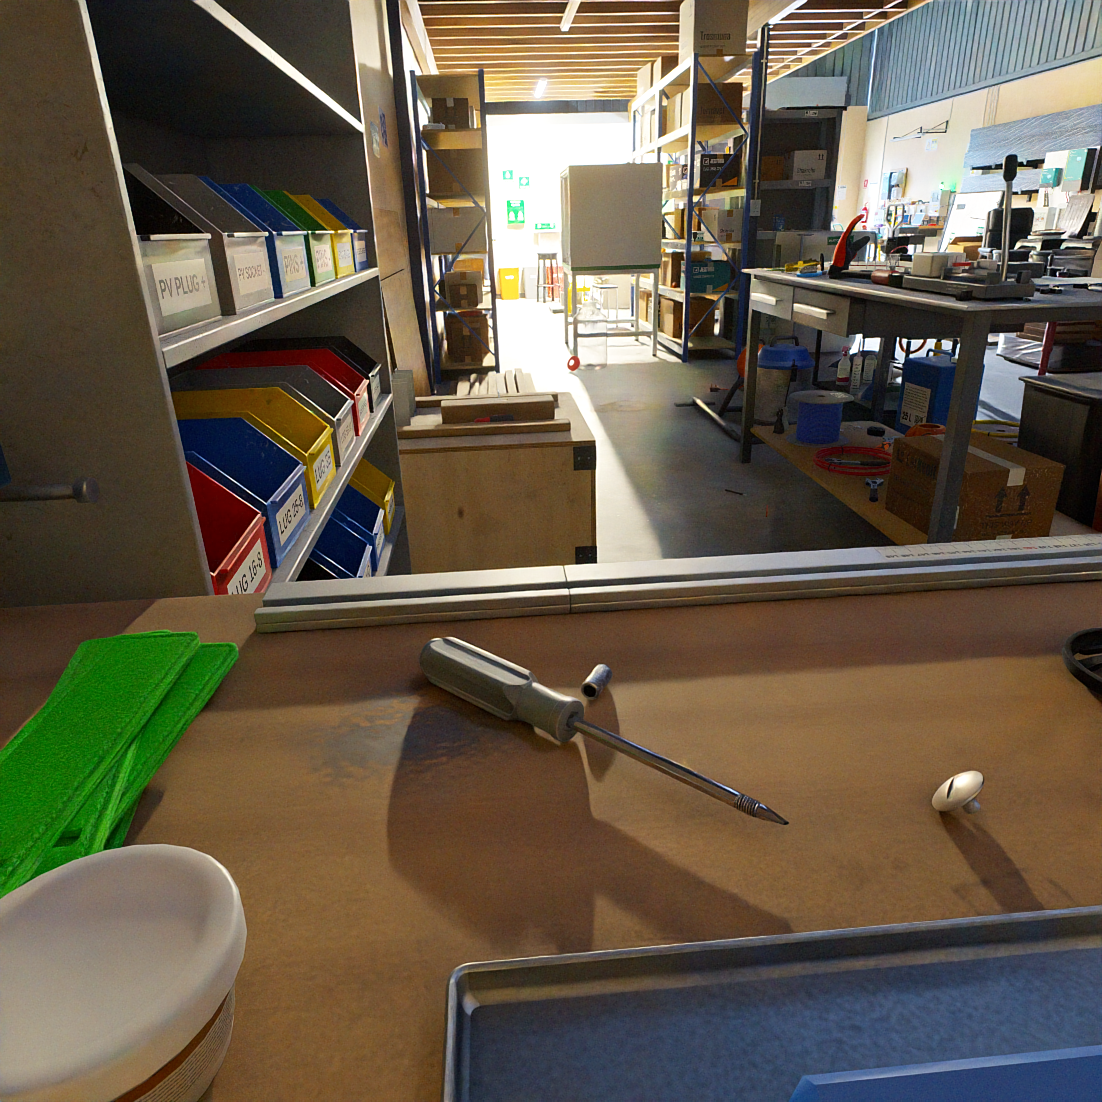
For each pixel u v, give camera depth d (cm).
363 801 31.2
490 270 573.8
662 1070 20.5
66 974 19.4
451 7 683.3
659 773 32.2
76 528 53.4
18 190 45.5
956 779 29.8
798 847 28.2
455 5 682.9
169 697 34.8
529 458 187.4
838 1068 20.5
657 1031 21.5
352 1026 22.4
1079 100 1096.9
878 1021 21.6
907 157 1547.2
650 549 286.2
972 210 1096.4
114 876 22.3
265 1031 22.3
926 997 22.2
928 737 33.9
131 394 50.4
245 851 28.8
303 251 97.6
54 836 25.6
